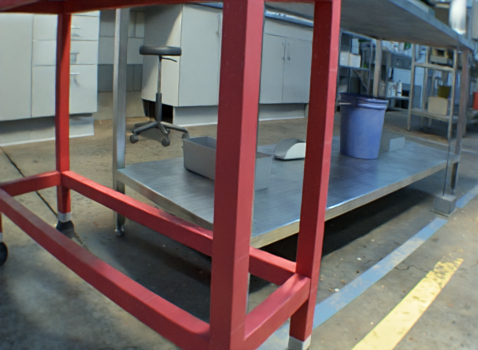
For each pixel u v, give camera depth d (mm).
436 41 2203
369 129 1870
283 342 976
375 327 1044
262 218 1096
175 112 3629
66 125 1277
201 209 1120
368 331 1029
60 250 812
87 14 2807
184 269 1285
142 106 4048
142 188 1280
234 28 492
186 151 1462
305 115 4972
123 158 1421
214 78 3802
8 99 2481
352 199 1314
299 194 1316
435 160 2059
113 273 733
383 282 1285
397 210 1982
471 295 1197
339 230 1690
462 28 2118
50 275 1136
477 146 4423
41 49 2599
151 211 1044
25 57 2521
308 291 788
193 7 3491
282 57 4434
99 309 1022
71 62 2787
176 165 1522
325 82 723
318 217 766
